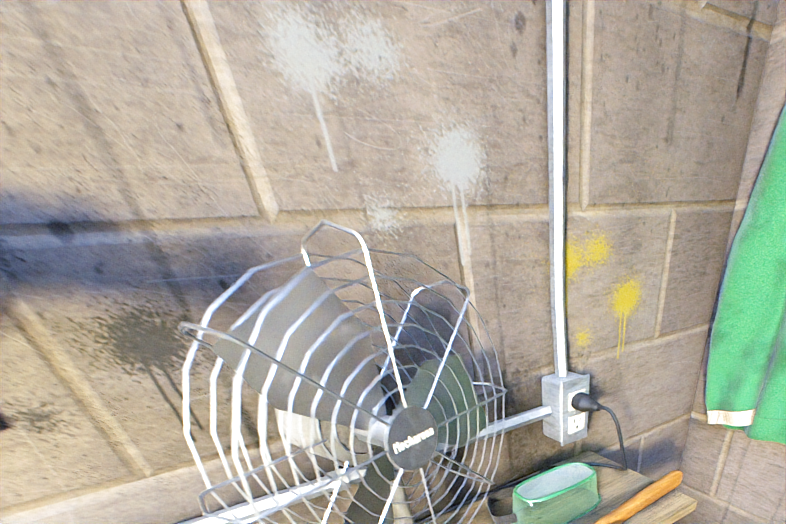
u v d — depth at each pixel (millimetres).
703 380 899
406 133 391
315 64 333
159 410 379
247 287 375
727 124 616
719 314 718
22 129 270
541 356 614
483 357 556
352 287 425
